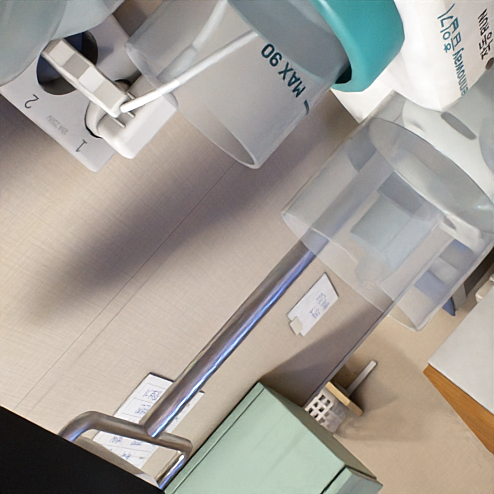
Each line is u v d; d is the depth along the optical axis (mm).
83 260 617
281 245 856
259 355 1008
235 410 1049
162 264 705
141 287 703
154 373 826
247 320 495
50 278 602
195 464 1043
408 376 2589
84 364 714
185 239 707
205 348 498
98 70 410
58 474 79
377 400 2595
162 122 468
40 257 578
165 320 772
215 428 1055
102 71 452
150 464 969
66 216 571
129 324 728
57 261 595
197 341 853
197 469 1040
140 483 86
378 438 2556
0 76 404
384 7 251
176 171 633
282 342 1038
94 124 465
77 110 456
